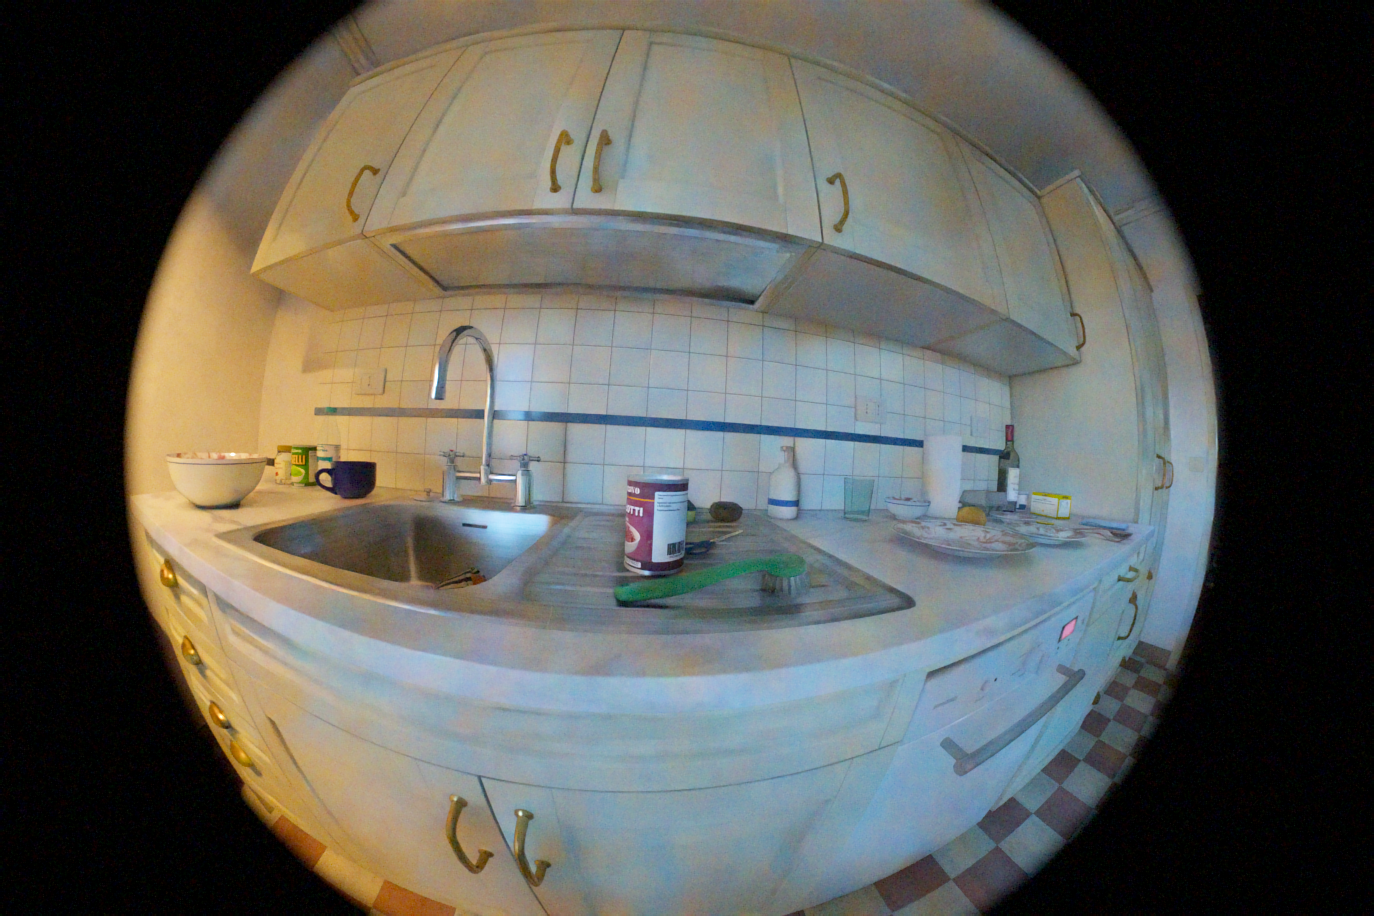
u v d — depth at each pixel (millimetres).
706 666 180
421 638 163
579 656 181
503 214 427
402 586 221
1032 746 318
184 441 304
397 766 177
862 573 334
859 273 552
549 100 418
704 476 790
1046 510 646
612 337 759
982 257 542
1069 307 605
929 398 873
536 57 405
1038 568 287
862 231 490
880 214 497
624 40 426
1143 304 459
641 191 442
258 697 147
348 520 406
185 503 182
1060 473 712
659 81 441
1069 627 293
